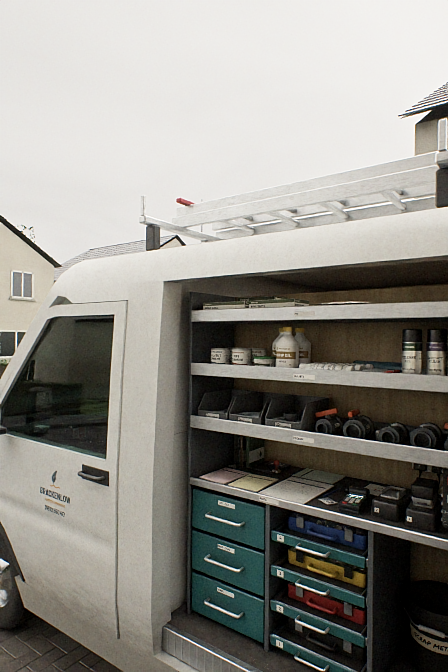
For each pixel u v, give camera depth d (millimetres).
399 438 1624
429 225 1371
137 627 2008
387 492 1723
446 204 1416
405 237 1406
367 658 1601
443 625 1660
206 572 2035
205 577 2042
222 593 1982
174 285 2051
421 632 1714
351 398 1987
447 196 1413
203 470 2162
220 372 1980
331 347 2043
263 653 1836
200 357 2137
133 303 2094
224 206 2246
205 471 2174
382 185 1757
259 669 1747
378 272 2532
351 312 1636
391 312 1553
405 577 1930
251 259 1736
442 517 1514
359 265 1528
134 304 2090
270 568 1848
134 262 2131
